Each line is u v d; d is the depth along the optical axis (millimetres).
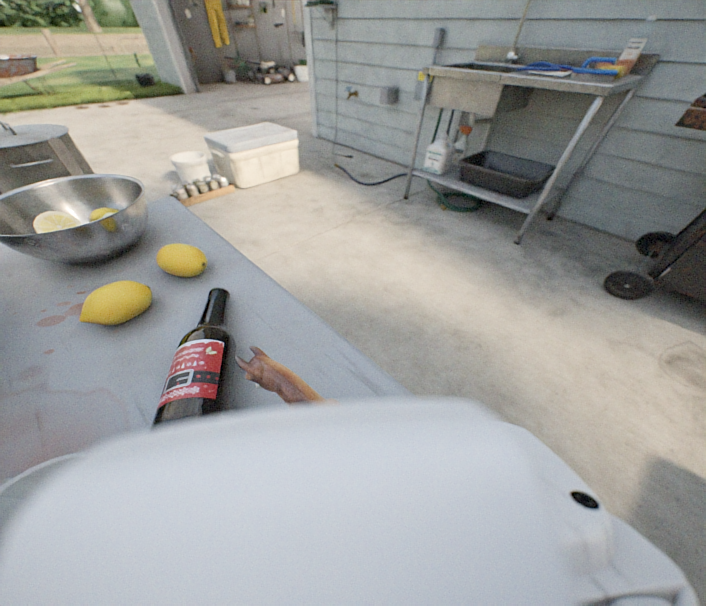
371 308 1390
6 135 1059
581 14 1477
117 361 358
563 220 2033
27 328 394
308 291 1473
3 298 436
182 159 2346
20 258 508
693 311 1397
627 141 1601
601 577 88
